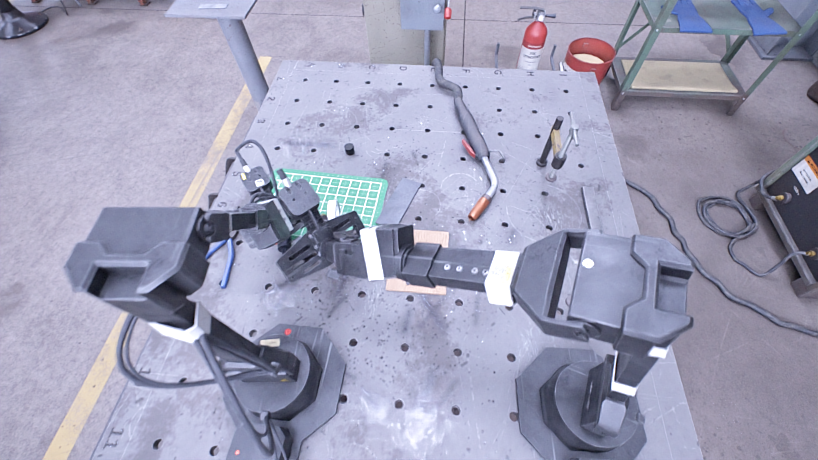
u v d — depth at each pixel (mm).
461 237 834
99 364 1543
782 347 1524
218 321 406
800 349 1519
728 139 2172
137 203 2003
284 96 1118
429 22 1705
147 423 642
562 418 557
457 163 956
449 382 668
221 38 2869
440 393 659
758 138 2171
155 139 2272
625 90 2207
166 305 317
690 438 613
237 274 795
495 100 1088
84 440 1393
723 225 1851
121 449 622
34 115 2418
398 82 1143
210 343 376
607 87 2452
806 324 1574
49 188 2074
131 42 2864
